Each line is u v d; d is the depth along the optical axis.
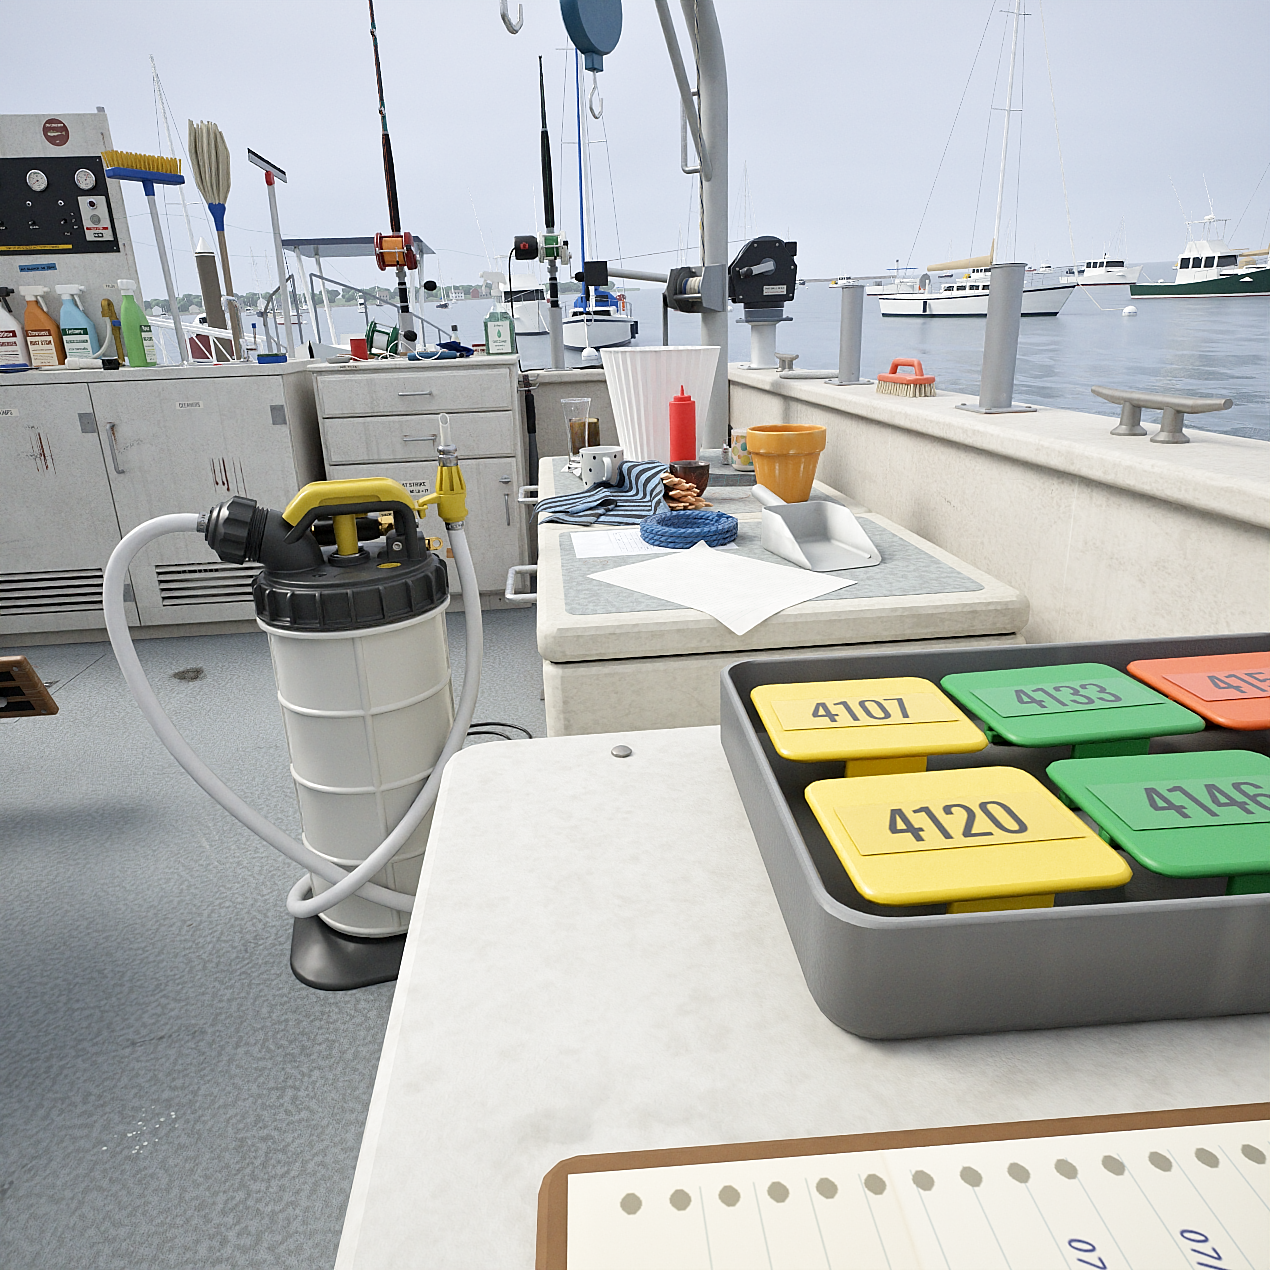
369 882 1.339
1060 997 0.172
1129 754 0.246
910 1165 0.146
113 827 1.825
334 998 1.332
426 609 1.277
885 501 1.795
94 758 2.132
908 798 0.213
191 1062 1.224
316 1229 0.989
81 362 2.813
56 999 1.351
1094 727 0.245
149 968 1.410
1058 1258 0.131
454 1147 0.157
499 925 0.215
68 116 2.863
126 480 2.785
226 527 1.223
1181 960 0.171
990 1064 0.171
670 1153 0.150
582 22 1.786
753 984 0.193
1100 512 1.093
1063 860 0.187
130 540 1.220
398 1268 0.137
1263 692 0.263
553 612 1.047
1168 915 0.167
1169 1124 0.152
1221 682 0.271
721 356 2.460
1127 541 1.045
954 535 1.495
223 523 1.223
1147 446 1.050
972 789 0.216
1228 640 0.301
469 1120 0.163
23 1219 1.012
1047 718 0.252
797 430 1.660
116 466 2.732
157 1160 1.079
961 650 0.297
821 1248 0.133
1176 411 1.058
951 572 1.146
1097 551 1.104
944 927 0.165
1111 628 1.086
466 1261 0.138
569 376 3.310
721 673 0.286
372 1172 0.153
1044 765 0.276
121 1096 1.173
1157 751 0.282
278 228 2.992
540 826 0.258
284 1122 1.125
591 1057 0.176
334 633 1.213
